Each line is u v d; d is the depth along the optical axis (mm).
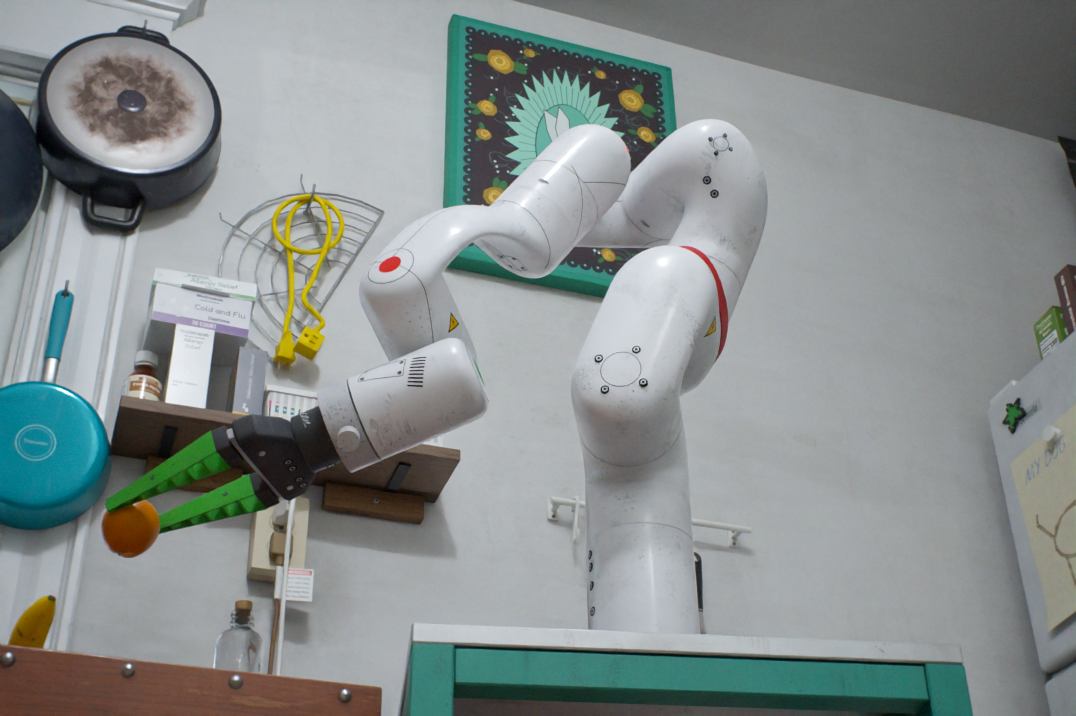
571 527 2239
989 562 2477
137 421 1980
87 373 2083
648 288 1352
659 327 1328
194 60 2472
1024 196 3015
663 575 1281
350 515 2126
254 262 2299
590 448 1359
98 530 1988
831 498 2436
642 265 1371
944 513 2501
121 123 2227
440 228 1325
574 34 2818
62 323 2068
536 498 2246
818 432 2501
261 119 2454
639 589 1271
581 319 2458
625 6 2825
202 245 2284
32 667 1103
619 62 2766
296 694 1159
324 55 2576
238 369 2058
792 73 2968
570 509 2256
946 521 2493
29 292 2161
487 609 2120
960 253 2859
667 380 1308
